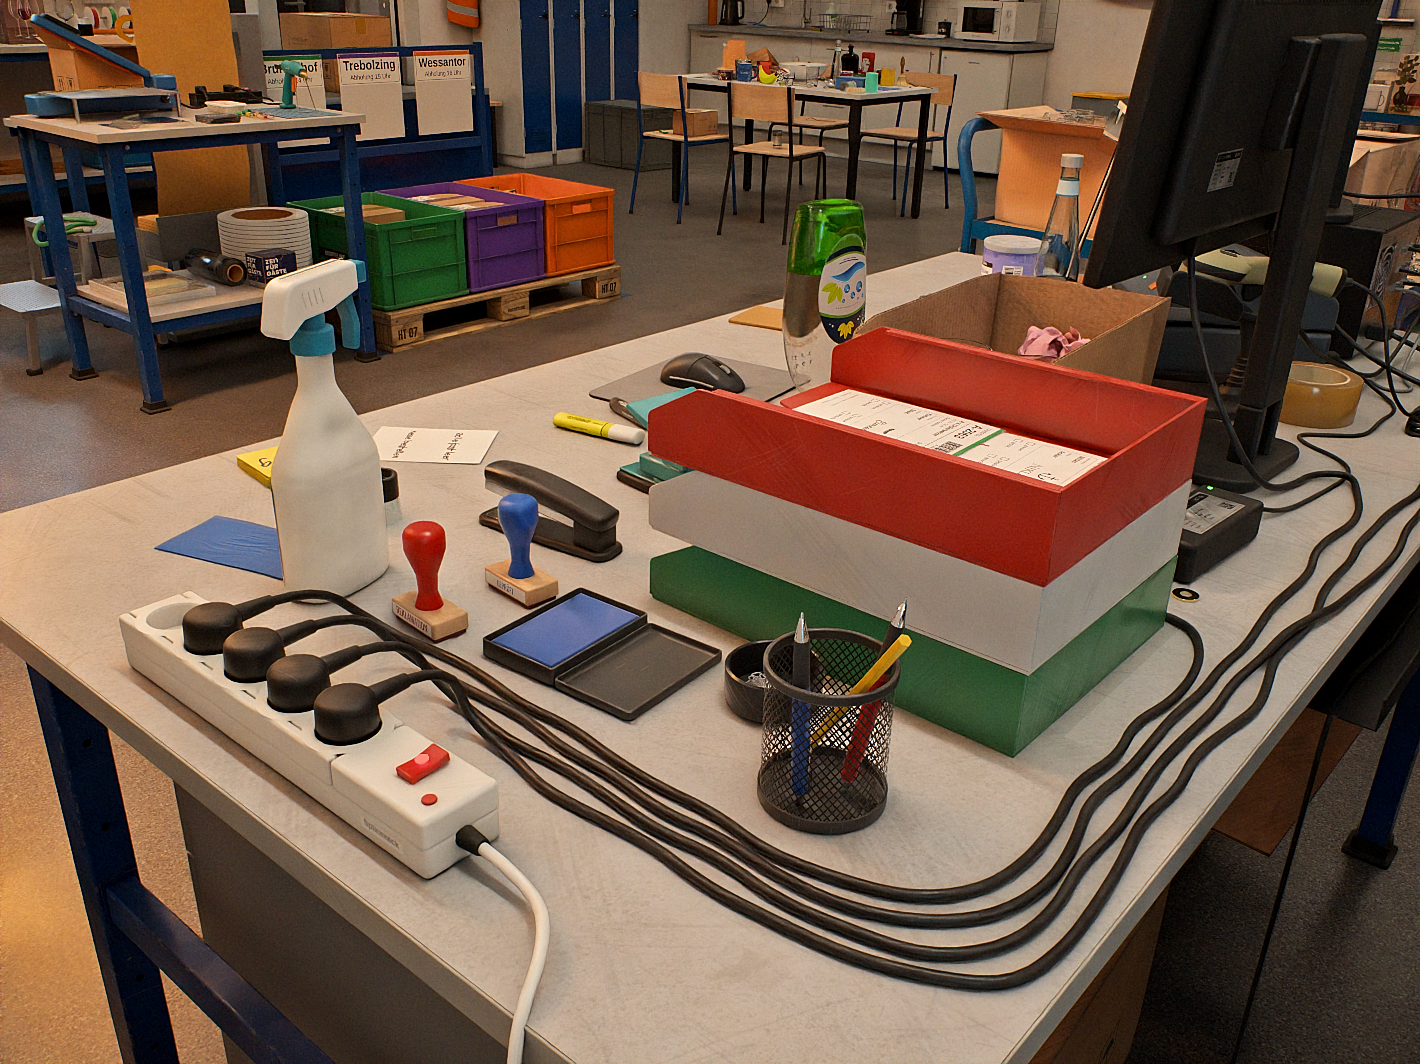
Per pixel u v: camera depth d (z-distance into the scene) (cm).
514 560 99.2
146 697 85.3
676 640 94.0
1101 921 67.6
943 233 695.4
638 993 61.9
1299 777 166.6
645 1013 60.8
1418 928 189.7
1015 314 147.4
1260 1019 172.1
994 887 69.4
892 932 66.4
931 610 82.3
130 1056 134.8
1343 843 207.0
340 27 512.9
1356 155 207.3
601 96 907.4
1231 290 140.6
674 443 92.9
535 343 469.9
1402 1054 167.1
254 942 124.0
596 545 106.4
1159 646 95.9
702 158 945.9
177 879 192.0
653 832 73.0
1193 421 90.0
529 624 93.4
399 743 73.9
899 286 204.9
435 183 556.9
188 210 451.7
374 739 74.1
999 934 66.5
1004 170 260.9
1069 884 69.3
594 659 90.5
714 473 91.2
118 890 124.2
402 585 101.7
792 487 86.8
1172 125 106.2
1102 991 137.9
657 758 80.4
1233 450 129.0
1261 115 114.7
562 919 66.6
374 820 70.6
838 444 83.0
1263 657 92.6
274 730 75.8
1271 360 123.7
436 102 535.5
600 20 885.5
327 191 516.7
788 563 89.4
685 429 91.7
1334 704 115.5
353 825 72.6
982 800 77.3
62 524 110.7
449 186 524.4
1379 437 142.3
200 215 449.3
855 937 65.5
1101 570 83.7
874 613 85.6
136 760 220.0
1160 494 88.9
